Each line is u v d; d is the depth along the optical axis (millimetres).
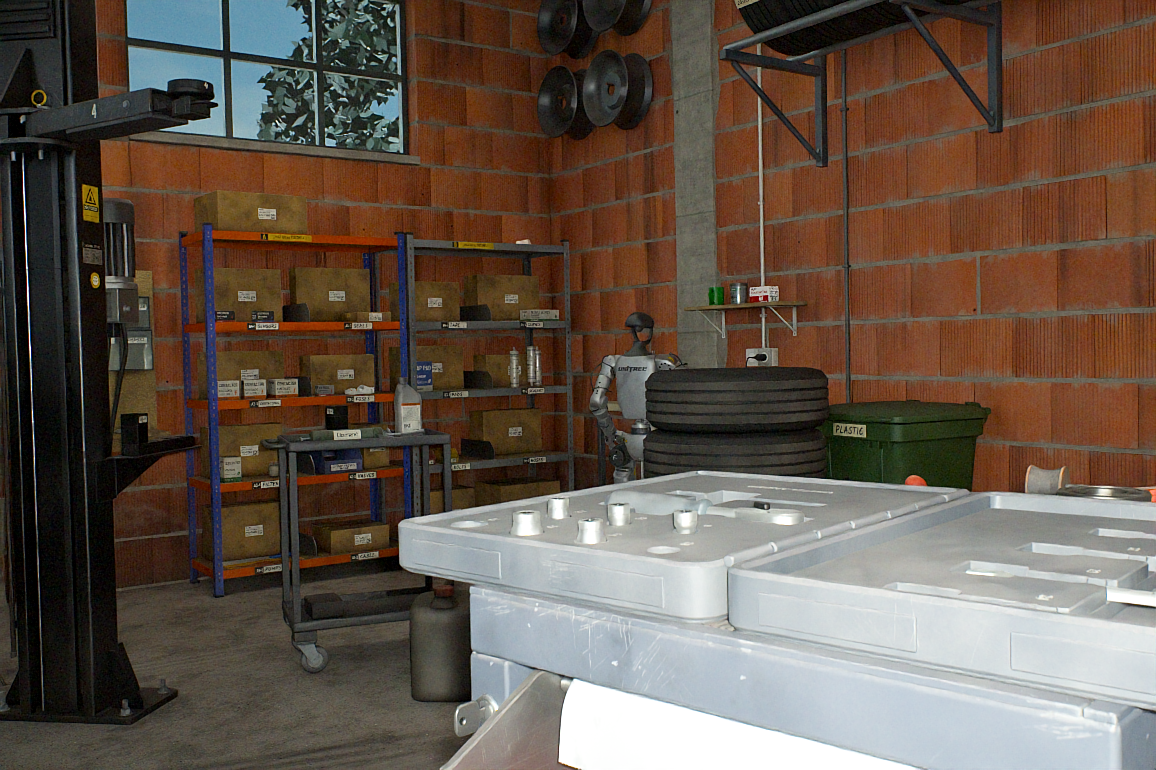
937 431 3938
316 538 5817
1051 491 1119
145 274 5469
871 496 994
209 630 4616
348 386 5865
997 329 4293
